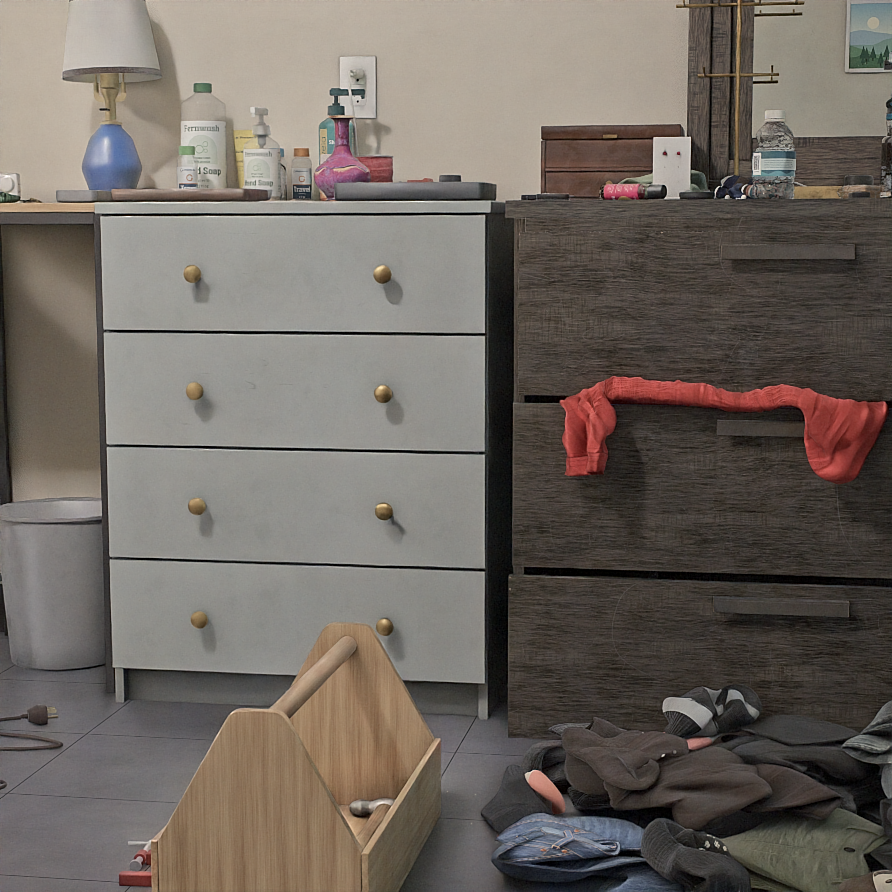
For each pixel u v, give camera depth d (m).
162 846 2.031
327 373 2.876
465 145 3.279
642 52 3.201
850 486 2.646
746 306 2.704
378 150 3.309
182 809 2.021
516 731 2.738
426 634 2.901
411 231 2.822
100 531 3.235
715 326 2.716
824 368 2.694
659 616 2.676
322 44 3.303
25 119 3.424
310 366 2.880
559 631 2.706
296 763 1.989
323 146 3.222
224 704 3.018
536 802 2.382
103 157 3.248
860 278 2.668
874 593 2.615
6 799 2.520
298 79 3.319
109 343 2.936
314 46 3.306
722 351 2.718
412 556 2.889
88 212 2.994
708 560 2.697
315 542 2.916
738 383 2.720
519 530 2.744
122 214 2.967
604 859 2.218
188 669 2.983
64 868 2.248
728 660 2.666
